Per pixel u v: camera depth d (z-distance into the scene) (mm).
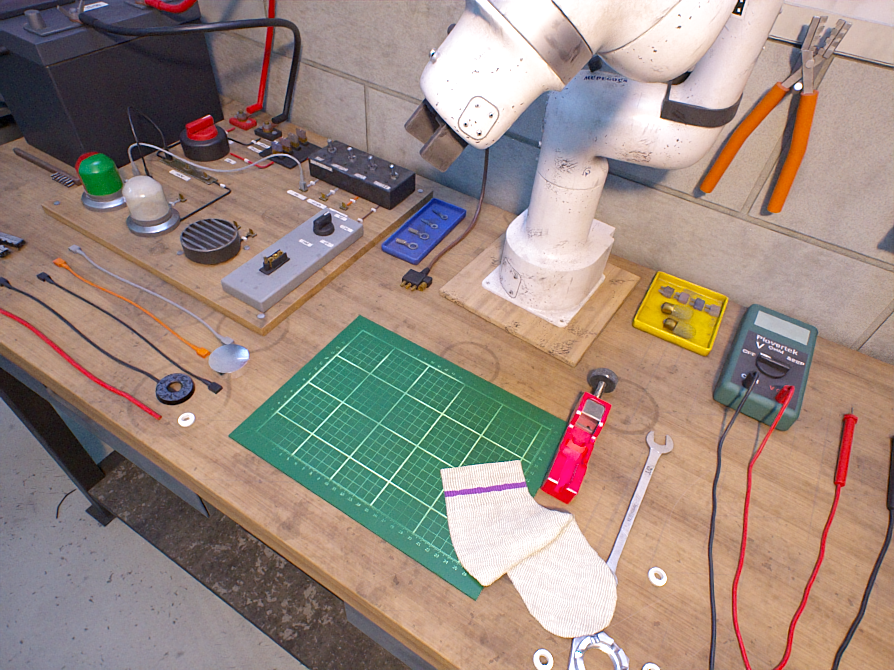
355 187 869
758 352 680
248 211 835
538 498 568
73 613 1282
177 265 743
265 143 970
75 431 1594
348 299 744
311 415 613
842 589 528
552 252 691
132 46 844
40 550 1370
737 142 651
